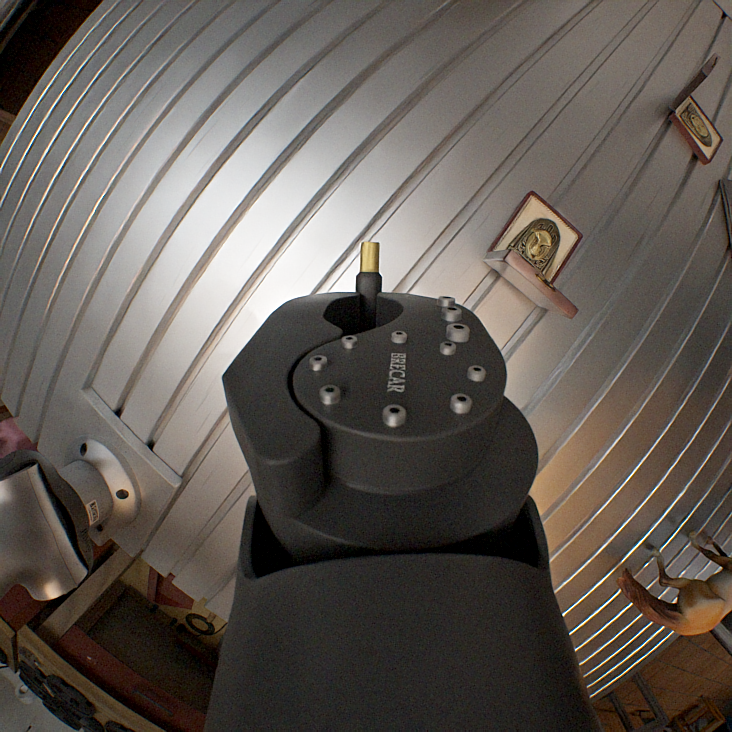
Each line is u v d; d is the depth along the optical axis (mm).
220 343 276
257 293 269
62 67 235
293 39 232
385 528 51
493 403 60
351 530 51
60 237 268
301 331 89
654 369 262
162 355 280
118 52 236
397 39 229
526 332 268
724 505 280
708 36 187
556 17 212
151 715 503
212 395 283
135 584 1133
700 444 270
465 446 57
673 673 1439
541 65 225
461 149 244
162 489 283
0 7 314
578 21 211
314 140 248
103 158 254
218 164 260
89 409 275
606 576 299
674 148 227
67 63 237
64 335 283
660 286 250
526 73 228
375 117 243
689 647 1383
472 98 236
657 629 314
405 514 54
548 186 245
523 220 243
